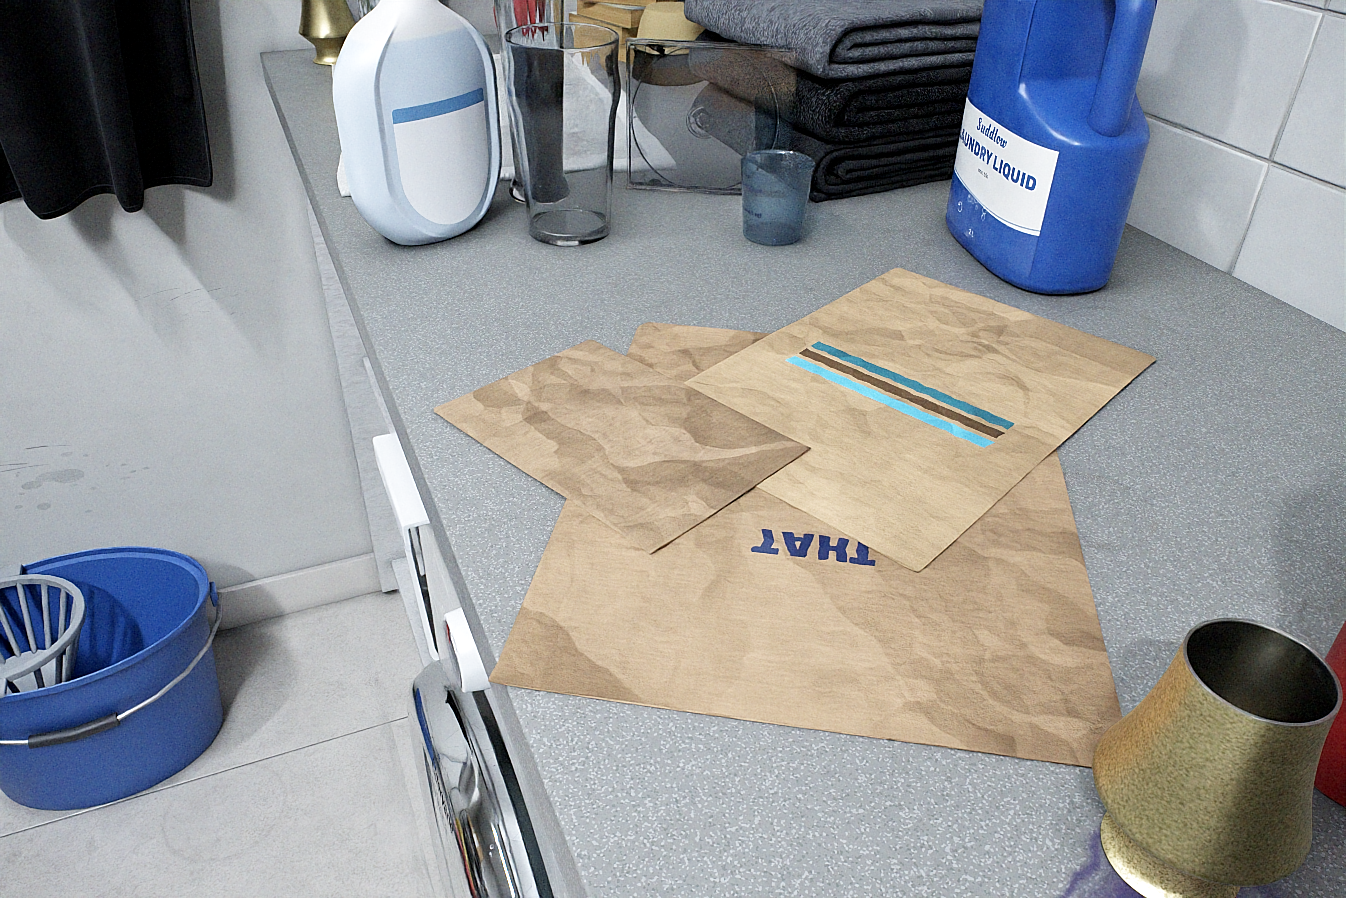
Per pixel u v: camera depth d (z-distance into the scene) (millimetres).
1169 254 813
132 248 1339
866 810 385
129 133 1168
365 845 1379
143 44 1203
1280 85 725
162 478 1527
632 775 396
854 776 397
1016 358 664
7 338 1337
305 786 1454
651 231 832
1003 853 371
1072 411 614
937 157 914
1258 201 760
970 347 676
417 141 747
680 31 1152
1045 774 399
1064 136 684
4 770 1355
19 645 1468
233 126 1308
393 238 787
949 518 525
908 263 789
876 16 824
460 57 748
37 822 1399
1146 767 333
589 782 393
